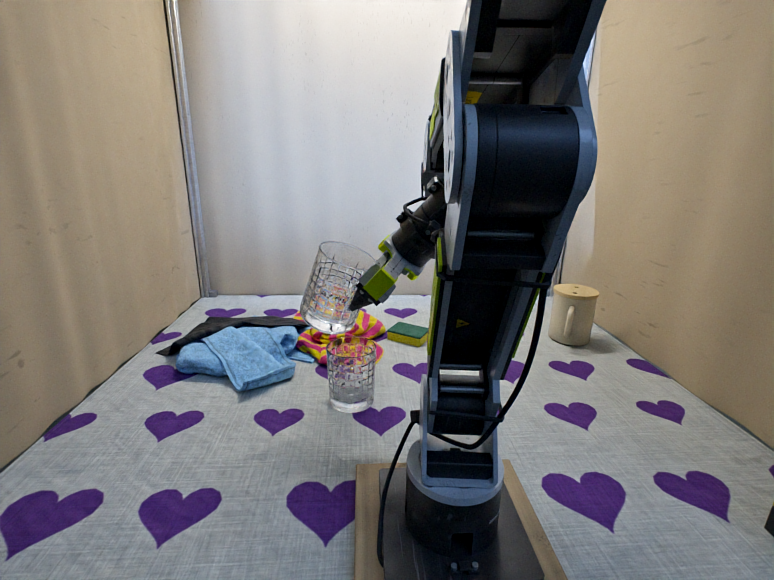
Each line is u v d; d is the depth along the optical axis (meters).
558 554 0.416
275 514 0.456
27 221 0.553
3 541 0.417
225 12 0.964
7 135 0.521
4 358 0.514
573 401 0.684
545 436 0.595
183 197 1.041
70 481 0.495
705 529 0.448
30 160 0.554
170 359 0.794
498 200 0.203
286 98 1.026
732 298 0.640
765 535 0.442
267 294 1.174
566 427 0.616
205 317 1.003
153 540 0.422
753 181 0.605
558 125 0.191
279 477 0.508
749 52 0.615
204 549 0.413
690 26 0.722
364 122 1.056
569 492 0.495
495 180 0.195
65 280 0.626
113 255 0.744
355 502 0.457
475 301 0.327
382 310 1.074
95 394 0.674
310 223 1.127
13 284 0.532
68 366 0.627
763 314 0.596
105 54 0.719
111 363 0.735
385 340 0.898
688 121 0.728
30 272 0.560
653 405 0.677
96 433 0.580
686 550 0.423
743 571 0.402
